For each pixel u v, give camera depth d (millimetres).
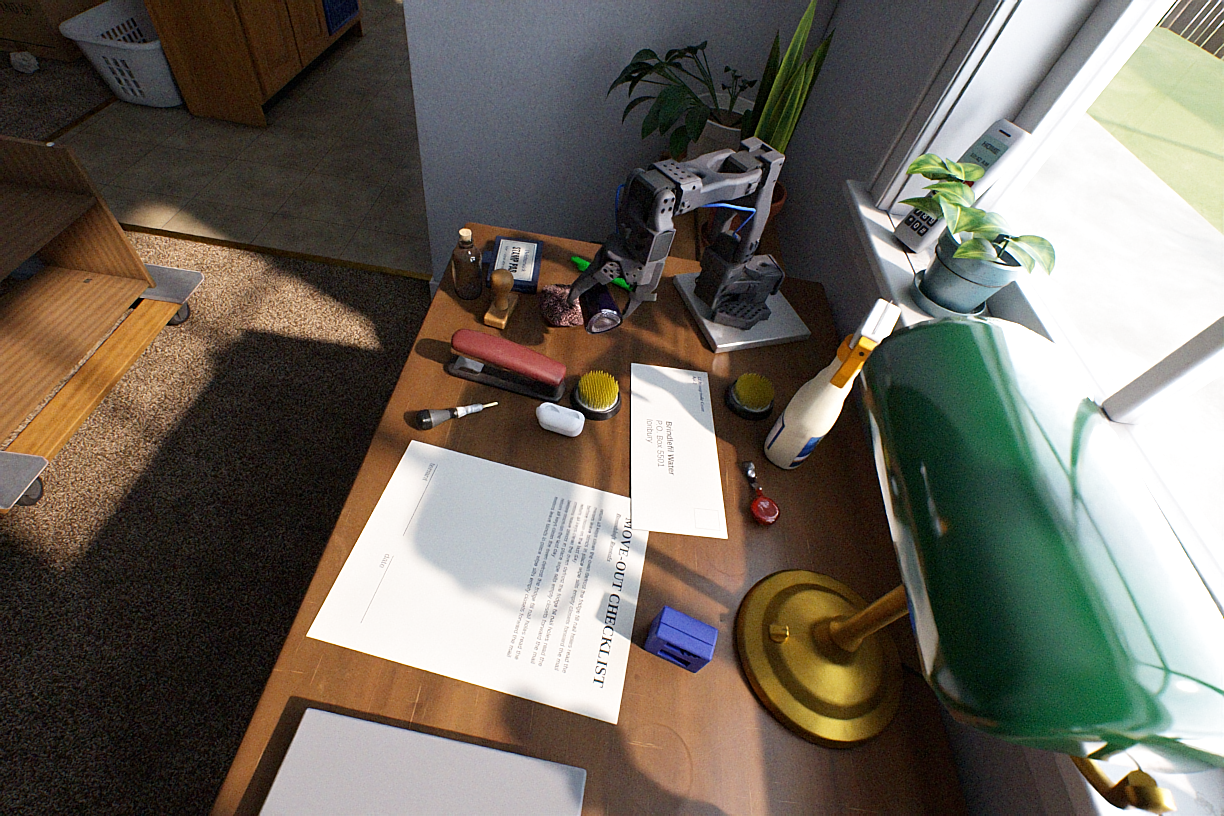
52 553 1188
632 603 531
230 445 1409
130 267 1464
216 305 1701
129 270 1473
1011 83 641
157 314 1498
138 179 2035
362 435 1474
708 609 538
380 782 402
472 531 556
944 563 258
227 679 1085
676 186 531
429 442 616
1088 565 232
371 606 498
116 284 1473
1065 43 606
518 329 747
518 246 836
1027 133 618
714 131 1062
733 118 1132
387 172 2279
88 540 1215
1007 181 684
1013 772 448
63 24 2150
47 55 2488
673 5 1133
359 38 3089
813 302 872
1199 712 201
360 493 567
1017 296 620
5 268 1123
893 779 467
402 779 405
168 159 2137
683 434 668
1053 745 228
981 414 289
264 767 417
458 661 479
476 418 645
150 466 1341
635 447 646
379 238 2002
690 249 1040
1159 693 203
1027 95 649
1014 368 305
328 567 516
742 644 512
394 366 1645
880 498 649
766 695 485
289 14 2346
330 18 2684
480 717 456
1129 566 231
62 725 1006
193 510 1286
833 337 824
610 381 675
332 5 2688
